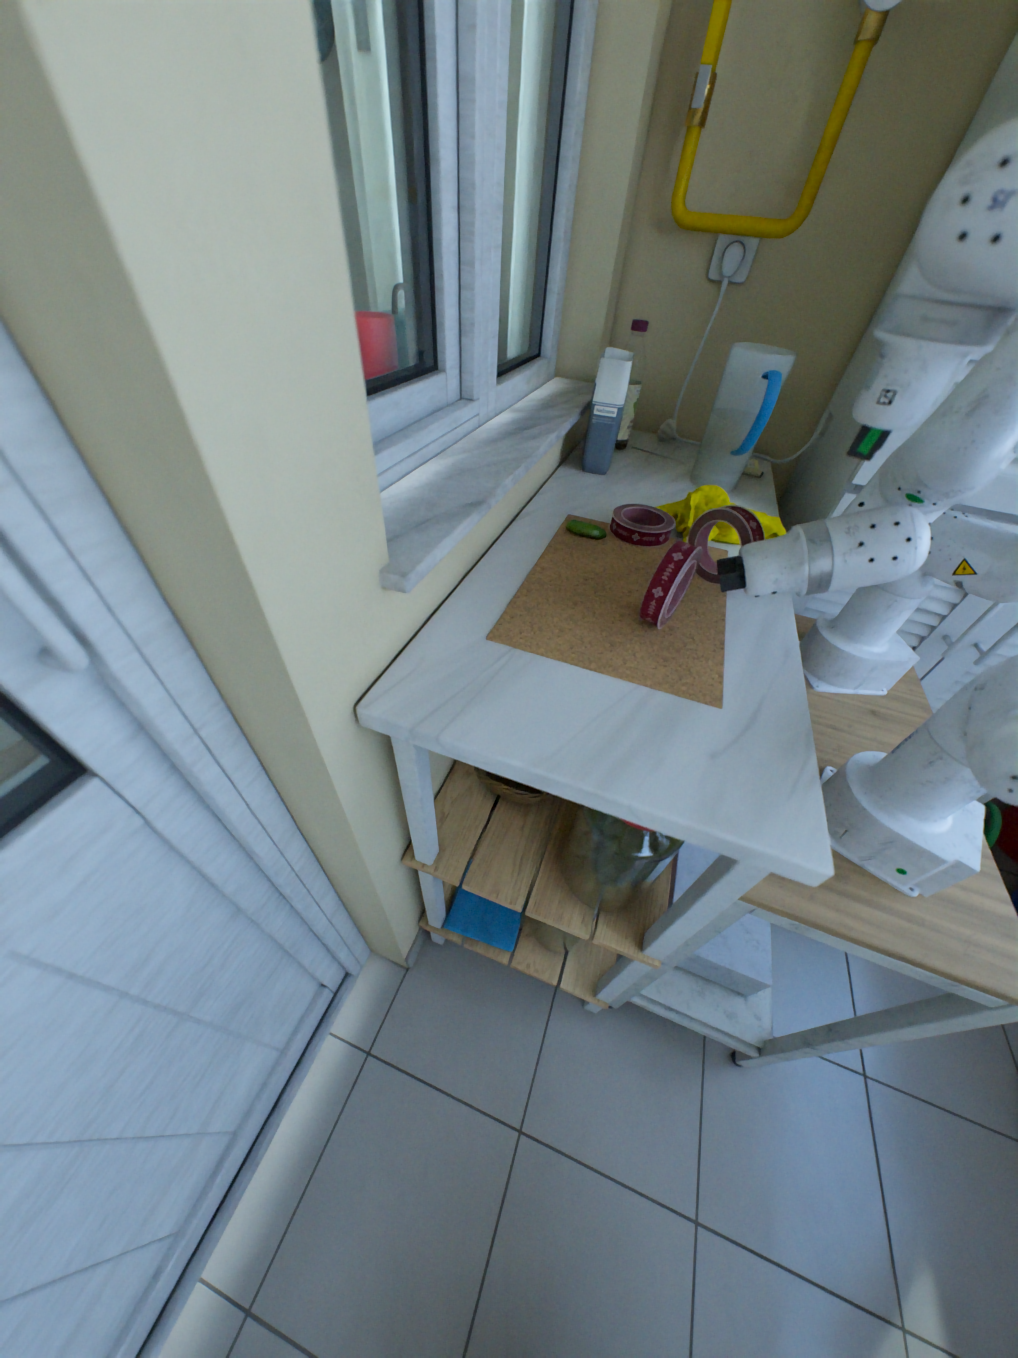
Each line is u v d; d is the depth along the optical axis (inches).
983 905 20.06
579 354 39.71
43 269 7.55
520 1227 30.19
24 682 11.27
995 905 20.10
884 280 33.94
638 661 20.27
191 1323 26.70
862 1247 30.70
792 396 40.19
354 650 16.47
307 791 19.53
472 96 19.46
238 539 10.42
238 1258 28.47
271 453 10.58
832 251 33.88
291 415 10.79
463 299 24.42
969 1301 29.41
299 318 10.21
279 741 17.04
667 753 16.83
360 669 17.27
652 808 15.14
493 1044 36.88
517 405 33.53
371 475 14.37
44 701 11.80
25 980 14.09
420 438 23.20
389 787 23.55
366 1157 31.93
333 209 10.20
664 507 32.36
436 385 24.99
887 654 27.78
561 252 33.96
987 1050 39.09
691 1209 31.33
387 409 21.57
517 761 16.08
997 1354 28.04
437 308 23.71
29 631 11.06
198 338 8.33
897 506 16.89
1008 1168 33.97
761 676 20.32
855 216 32.44
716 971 34.50
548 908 27.16
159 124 6.90
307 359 10.75
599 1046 37.31
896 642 28.75
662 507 32.33
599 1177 32.08
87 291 7.53
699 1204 31.52
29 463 9.40
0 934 12.53
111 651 12.04
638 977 28.76
